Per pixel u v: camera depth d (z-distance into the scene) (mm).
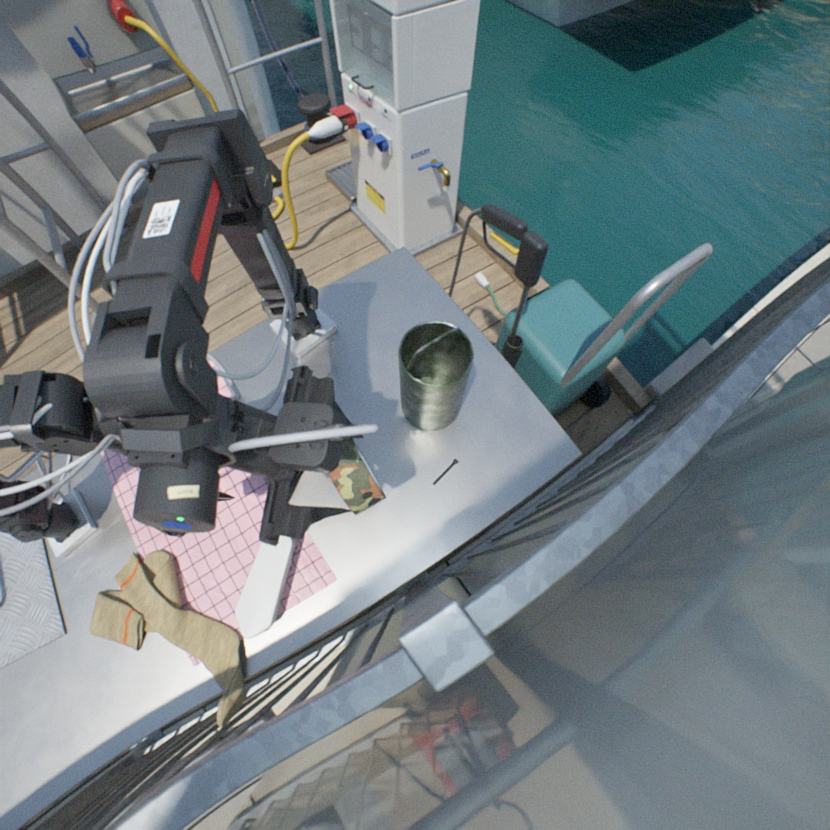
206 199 288
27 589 582
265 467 347
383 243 1841
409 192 1515
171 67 1800
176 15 1739
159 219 266
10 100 1340
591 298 1174
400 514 645
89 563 606
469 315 1724
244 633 535
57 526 569
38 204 1611
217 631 566
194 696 535
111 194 2210
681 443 338
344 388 723
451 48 1059
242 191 369
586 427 1542
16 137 1753
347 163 2049
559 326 1132
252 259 490
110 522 634
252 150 344
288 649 568
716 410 350
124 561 610
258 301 1763
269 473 355
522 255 841
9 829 475
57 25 1567
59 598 582
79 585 592
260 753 252
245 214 399
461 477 666
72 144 1889
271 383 728
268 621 542
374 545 628
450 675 259
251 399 717
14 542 611
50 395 338
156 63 1820
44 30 1560
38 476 662
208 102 2129
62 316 1773
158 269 244
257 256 485
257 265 505
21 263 1999
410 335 576
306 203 1989
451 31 1012
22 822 477
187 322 258
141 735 511
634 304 720
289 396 396
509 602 295
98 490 654
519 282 1763
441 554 622
